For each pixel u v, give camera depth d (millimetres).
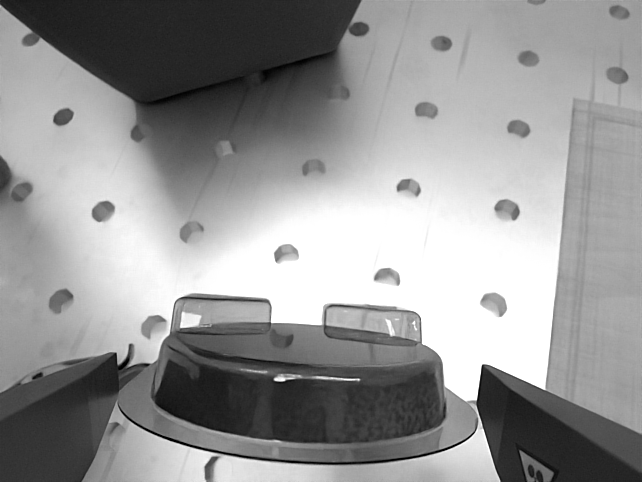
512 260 241
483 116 274
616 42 290
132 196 265
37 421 79
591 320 227
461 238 247
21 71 304
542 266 239
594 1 304
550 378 218
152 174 270
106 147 278
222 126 280
